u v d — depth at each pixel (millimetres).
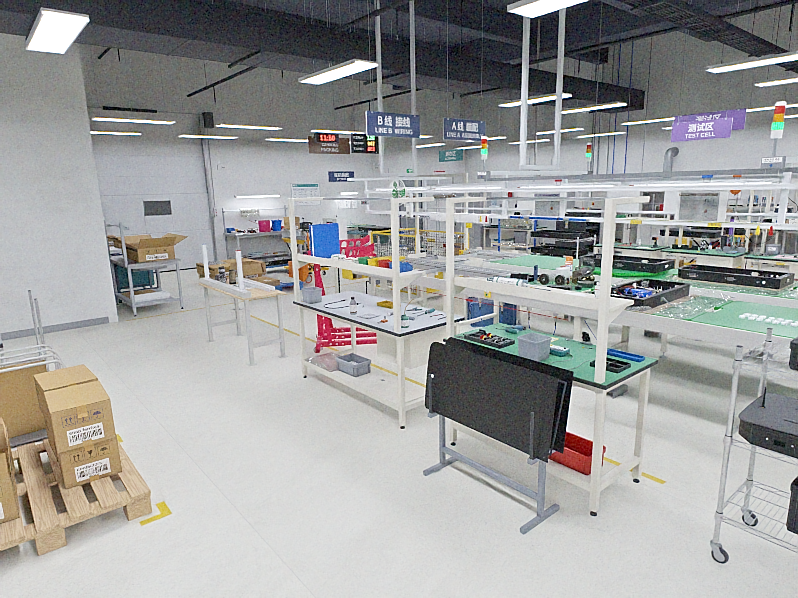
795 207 11177
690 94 12391
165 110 11781
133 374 5369
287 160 13870
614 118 13880
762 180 3801
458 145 17830
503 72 9735
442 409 3256
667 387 4686
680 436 3788
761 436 2297
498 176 17136
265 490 3239
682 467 3380
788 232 10508
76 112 6898
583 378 2792
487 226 13575
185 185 12231
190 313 7991
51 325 7070
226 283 6260
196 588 2454
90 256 7254
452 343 3371
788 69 8838
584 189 4812
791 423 2301
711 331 3769
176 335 6786
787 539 2685
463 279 3401
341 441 3841
